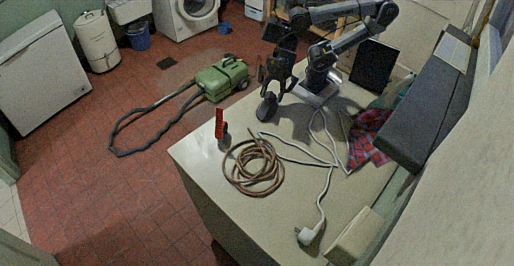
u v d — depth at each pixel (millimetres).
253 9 2945
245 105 867
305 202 647
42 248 1238
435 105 397
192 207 1520
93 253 1278
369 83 914
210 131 795
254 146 760
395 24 1926
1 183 1509
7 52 1317
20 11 1552
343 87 935
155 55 2566
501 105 130
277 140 774
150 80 2293
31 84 1639
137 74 2361
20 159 1683
